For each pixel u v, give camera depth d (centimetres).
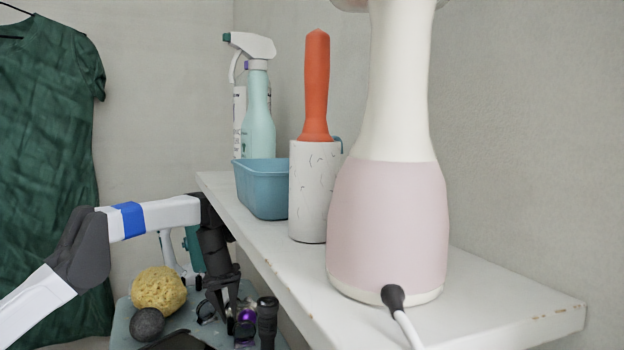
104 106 115.6
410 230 23.2
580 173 26.0
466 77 35.0
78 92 105.0
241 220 44.5
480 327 22.3
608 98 24.2
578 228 26.3
